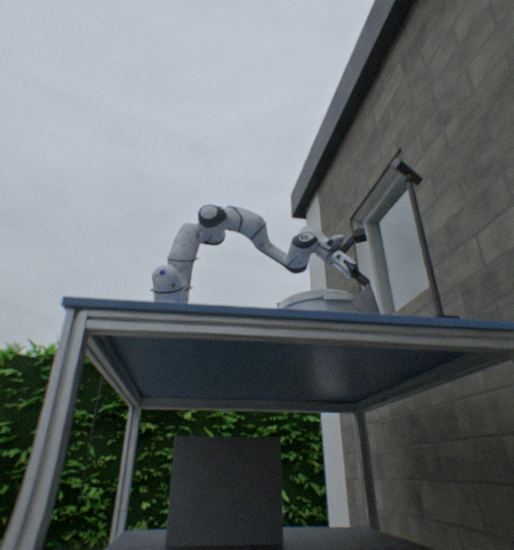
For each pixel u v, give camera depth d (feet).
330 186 9.977
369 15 7.705
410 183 3.792
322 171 10.406
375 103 7.837
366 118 8.198
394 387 4.959
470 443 4.557
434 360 3.896
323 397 5.731
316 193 11.062
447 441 4.935
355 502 7.196
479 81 4.961
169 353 3.703
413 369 4.222
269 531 4.040
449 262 5.196
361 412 6.084
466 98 5.160
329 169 10.172
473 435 4.522
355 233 5.167
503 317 4.243
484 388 4.418
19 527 2.122
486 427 4.347
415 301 5.877
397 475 5.948
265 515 4.099
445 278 5.247
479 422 4.449
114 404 14.896
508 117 4.445
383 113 7.455
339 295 5.383
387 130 7.236
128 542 4.183
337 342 2.951
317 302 5.379
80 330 2.626
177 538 3.901
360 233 5.142
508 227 4.285
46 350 16.740
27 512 2.170
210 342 3.403
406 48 6.822
